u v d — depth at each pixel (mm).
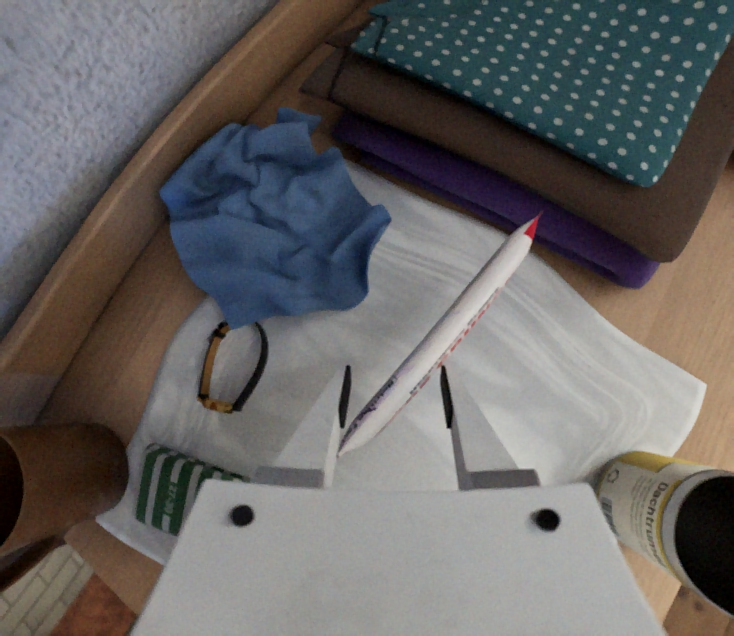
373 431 162
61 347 273
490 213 274
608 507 213
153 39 231
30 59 184
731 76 224
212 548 80
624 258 230
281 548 81
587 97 209
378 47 228
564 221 241
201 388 260
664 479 178
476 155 229
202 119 278
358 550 81
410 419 260
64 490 202
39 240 242
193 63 270
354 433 161
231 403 263
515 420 253
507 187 245
